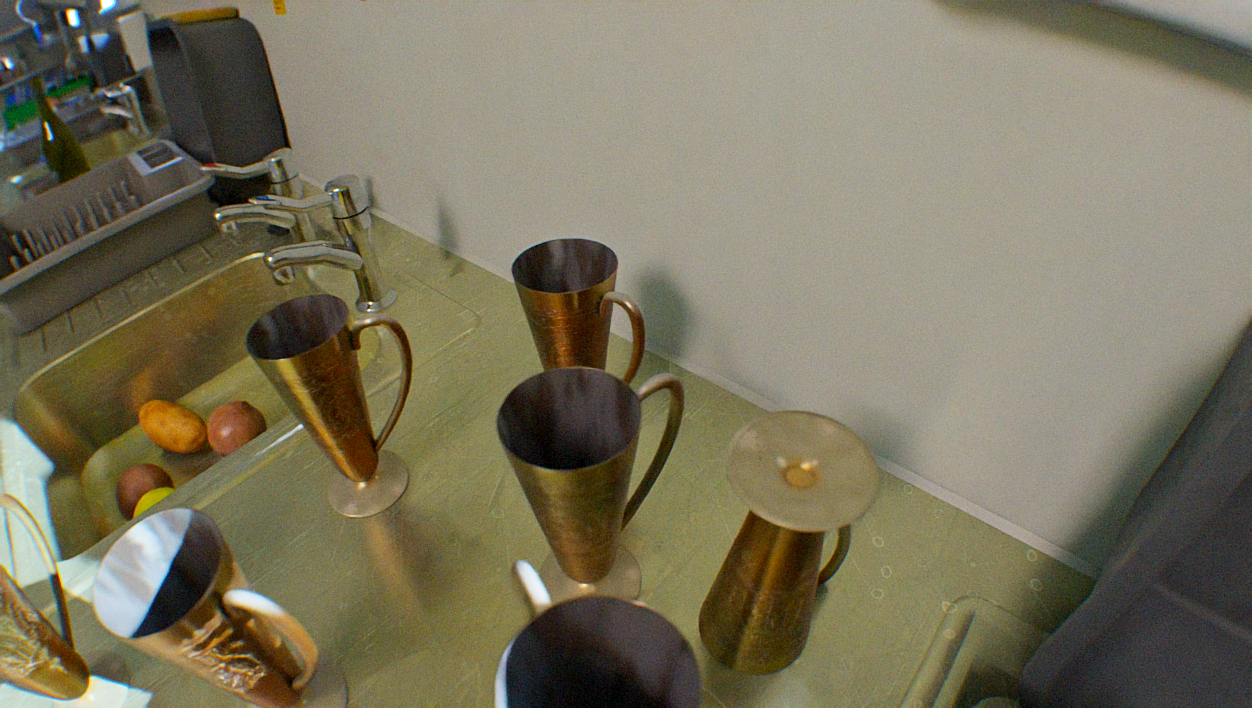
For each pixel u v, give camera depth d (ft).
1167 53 0.627
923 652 1.040
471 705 1.032
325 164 2.910
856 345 1.327
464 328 1.943
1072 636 0.718
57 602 0.943
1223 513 0.805
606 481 0.884
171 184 2.890
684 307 1.663
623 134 1.488
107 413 2.190
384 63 2.064
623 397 0.987
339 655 1.110
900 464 1.397
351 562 1.289
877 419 1.385
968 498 1.293
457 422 1.631
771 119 1.188
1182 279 0.758
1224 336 0.734
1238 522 0.785
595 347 1.320
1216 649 0.823
